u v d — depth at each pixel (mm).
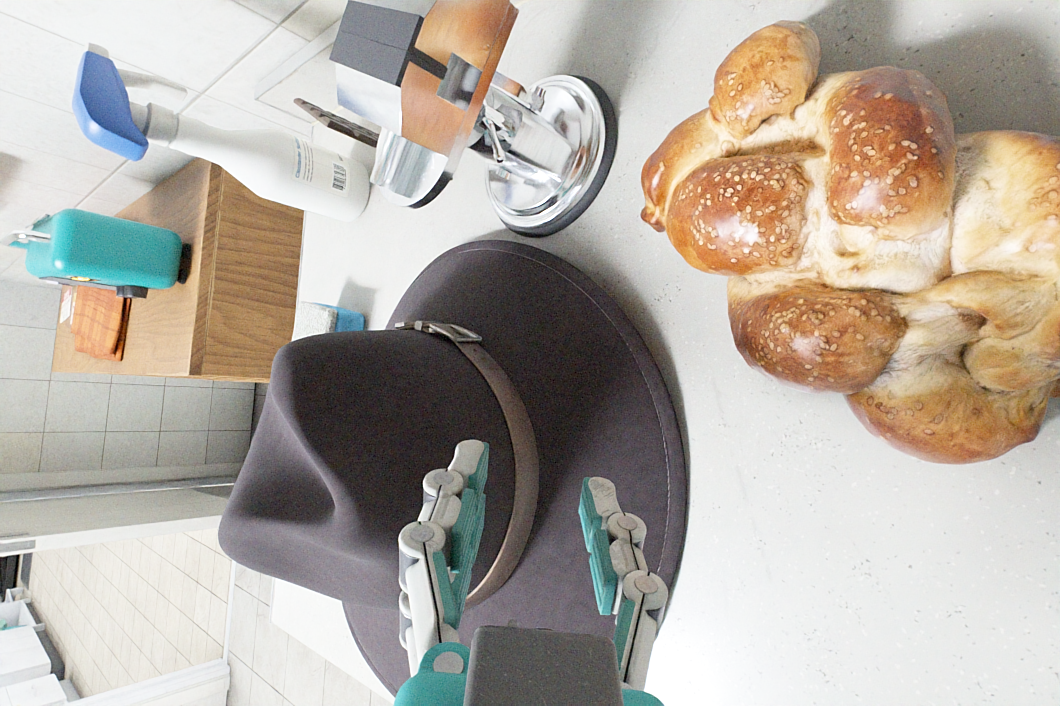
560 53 421
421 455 285
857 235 225
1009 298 197
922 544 247
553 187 385
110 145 428
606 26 394
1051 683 216
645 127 364
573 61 411
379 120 306
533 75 437
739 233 245
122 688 2429
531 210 400
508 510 312
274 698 2359
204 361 785
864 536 261
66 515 1820
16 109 725
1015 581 226
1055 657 216
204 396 2613
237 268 821
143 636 3506
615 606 196
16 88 671
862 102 218
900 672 247
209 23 532
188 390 2563
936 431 218
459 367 334
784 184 235
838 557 267
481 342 370
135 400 2407
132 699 2369
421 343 345
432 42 280
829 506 272
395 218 543
